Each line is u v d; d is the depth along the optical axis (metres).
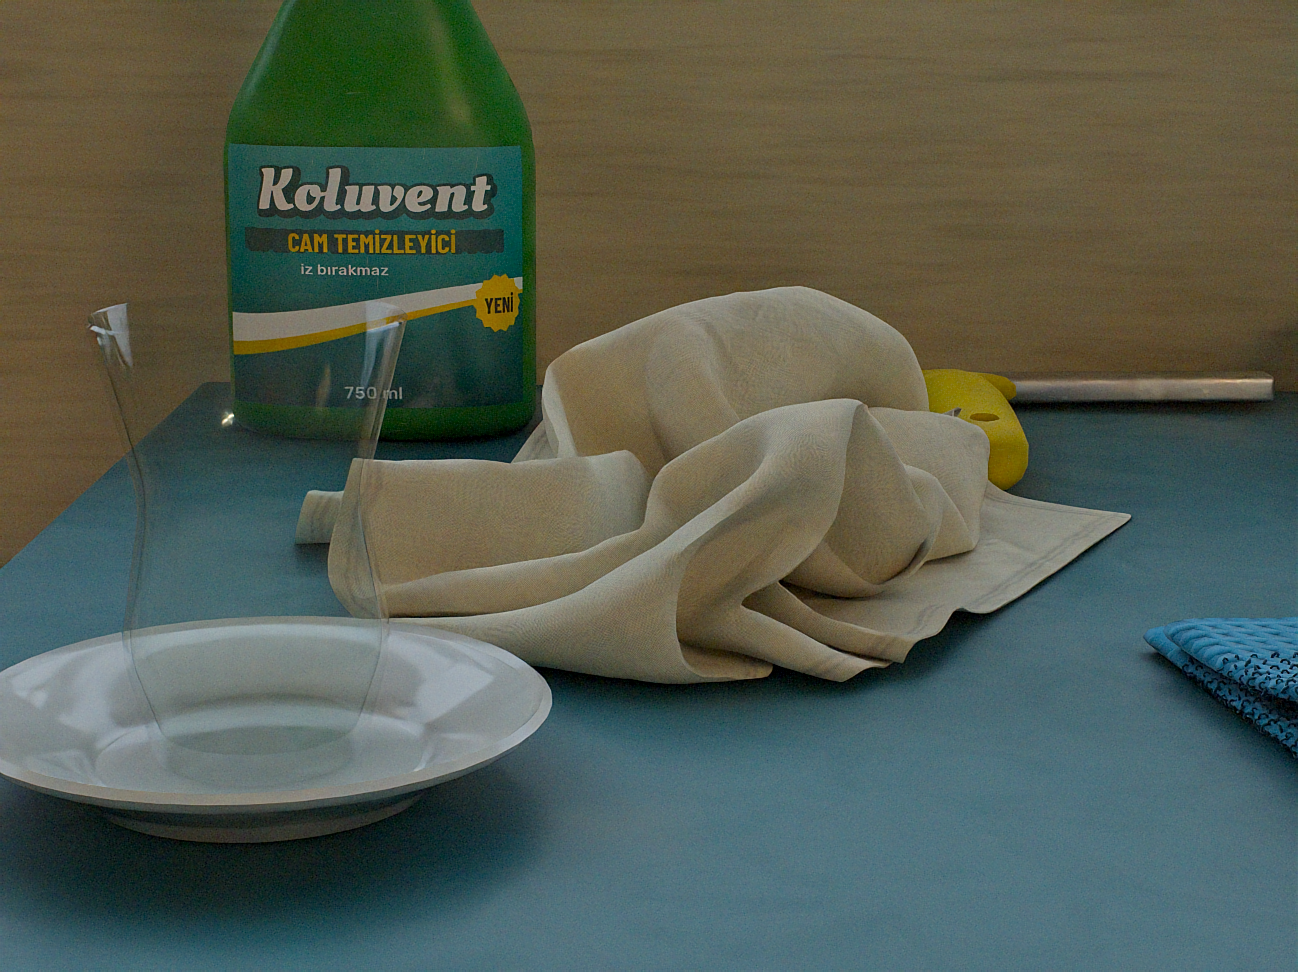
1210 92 0.925
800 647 0.523
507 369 0.789
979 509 0.661
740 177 0.933
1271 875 0.420
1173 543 0.660
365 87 0.763
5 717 0.455
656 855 0.427
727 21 0.920
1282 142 0.929
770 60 0.923
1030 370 0.950
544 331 0.948
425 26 0.765
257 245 0.777
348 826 0.434
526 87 0.926
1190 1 0.917
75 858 0.423
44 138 0.931
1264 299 0.943
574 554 0.558
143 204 0.937
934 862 0.425
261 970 0.377
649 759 0.478
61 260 0.942
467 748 0.445
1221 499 0.715
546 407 0.631
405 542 0.573
